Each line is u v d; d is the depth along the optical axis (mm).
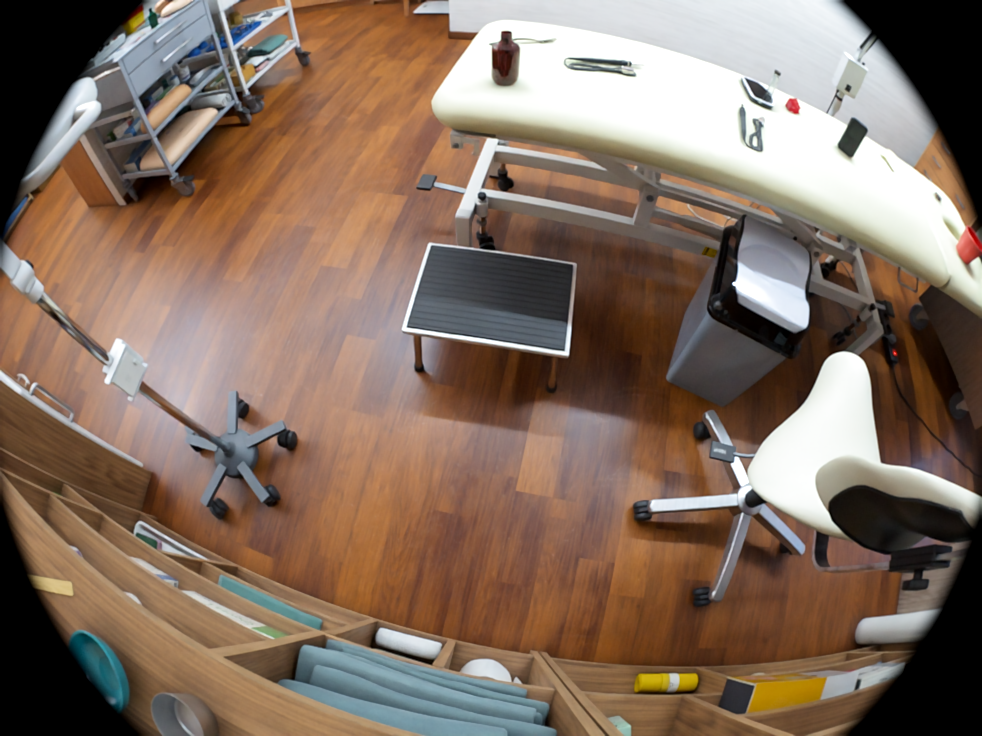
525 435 1242
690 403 1286
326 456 1203
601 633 1013
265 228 1561
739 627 996
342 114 1885
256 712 284
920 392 1308
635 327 1391
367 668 494
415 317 1125
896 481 356
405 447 1221
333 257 1493
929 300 1266
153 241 1565
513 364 1330
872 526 444
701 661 961
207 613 467
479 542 1118
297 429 1233
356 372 1312
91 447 862
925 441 1212
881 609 951
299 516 1128
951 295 791
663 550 1105
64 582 303
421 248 1507
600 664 900
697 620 1016
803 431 696
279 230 1554
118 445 1176
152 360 1317
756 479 694
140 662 284
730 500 1033
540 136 880
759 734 333
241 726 274
